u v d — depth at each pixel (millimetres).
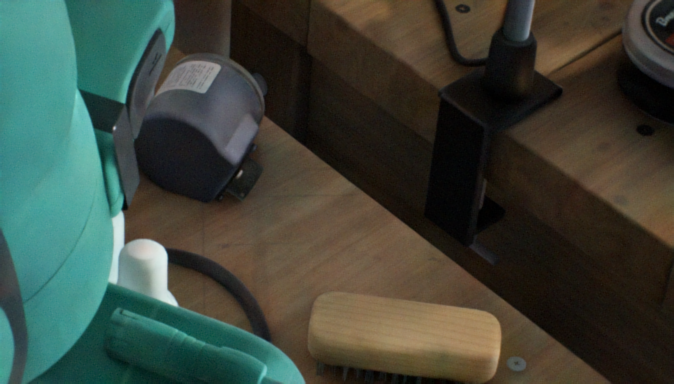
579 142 957
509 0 940
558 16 1042
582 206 938
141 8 474
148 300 491
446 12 1029
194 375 468
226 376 464
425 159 1092
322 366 878
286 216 969
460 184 989
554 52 1015
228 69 971
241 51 1174
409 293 932
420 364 860
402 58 1000
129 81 458
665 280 914
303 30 1061
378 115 1110
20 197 371
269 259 943
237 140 952
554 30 1031
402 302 878
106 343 469
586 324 1043
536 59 1009
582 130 965
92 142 423
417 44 1011
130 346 468
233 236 954
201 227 957
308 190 986
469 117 958
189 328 487
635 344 1017
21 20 337
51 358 448
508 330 917
